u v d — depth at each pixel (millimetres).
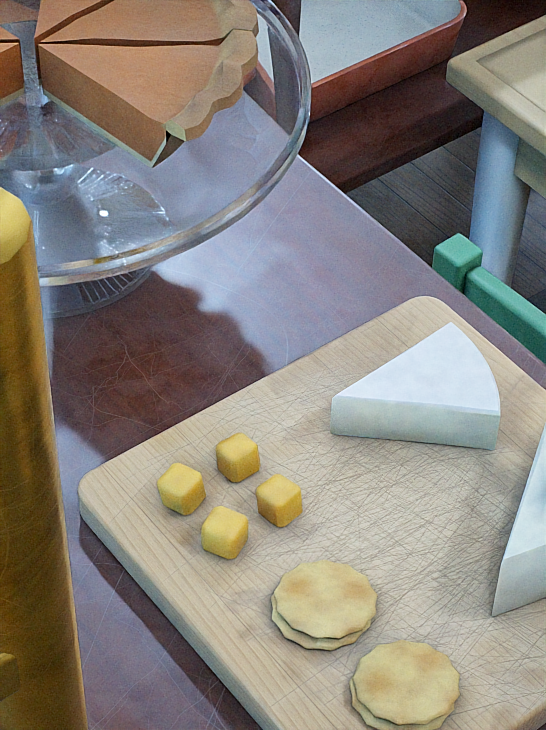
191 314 978
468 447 886
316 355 929
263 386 913
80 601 839
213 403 931
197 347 960
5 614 393
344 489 865
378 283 998
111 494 860
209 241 1020
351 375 920
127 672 812
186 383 941
